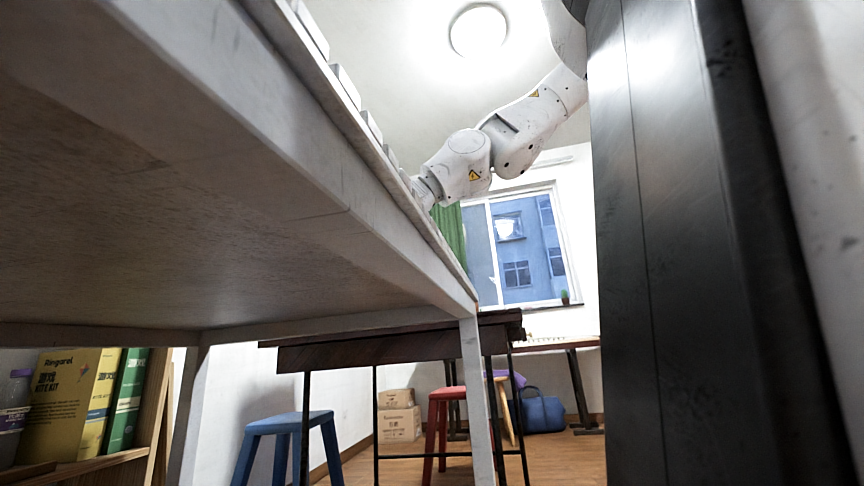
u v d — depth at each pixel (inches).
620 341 5.41
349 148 7.04
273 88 4.64
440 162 20.40
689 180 3.77
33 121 5.80
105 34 2.82
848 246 2.36
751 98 3.17
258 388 65.11
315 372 83.67
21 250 11.11
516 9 79.71
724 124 3.27
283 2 4.48
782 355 2.55
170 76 3.28
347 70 92.19
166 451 36.22
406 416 107.31
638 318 4.83
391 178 8.75
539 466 74.59
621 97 5.97
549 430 100.45
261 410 65.02
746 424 2.77
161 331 32.23
